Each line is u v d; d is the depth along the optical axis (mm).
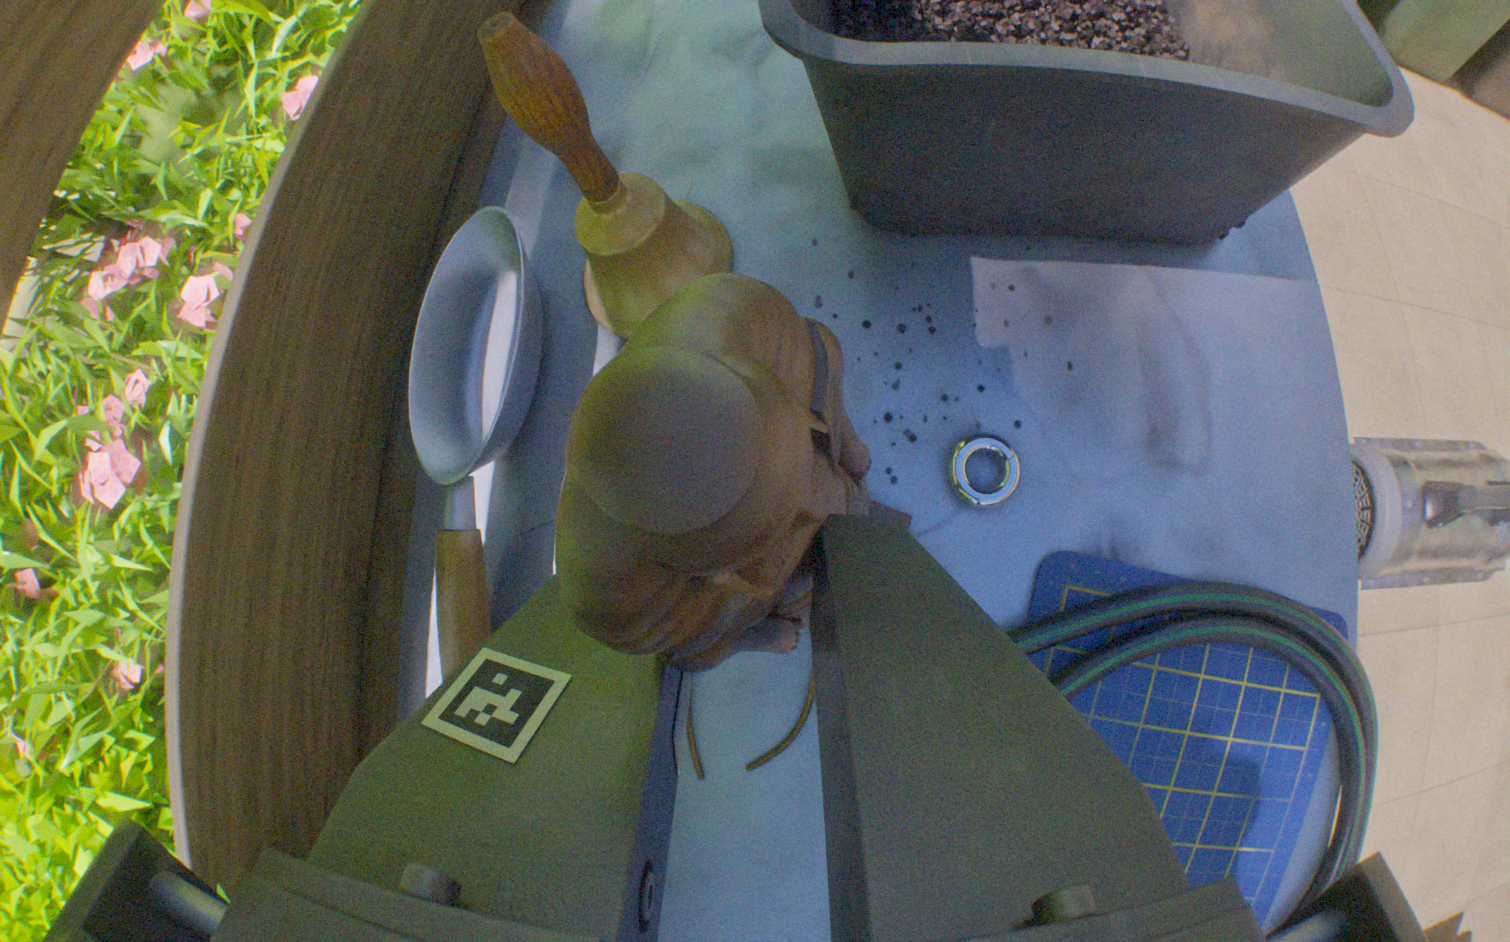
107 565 441
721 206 289
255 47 575
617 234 232
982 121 166
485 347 300
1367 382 830
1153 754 188
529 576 270
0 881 273
